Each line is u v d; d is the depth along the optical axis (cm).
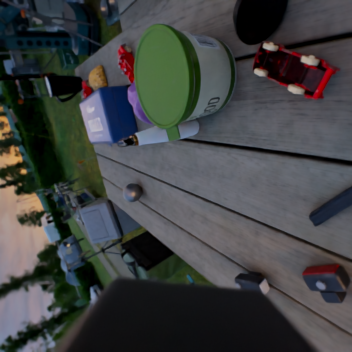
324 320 34.7
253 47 29.4
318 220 29.2
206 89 29.3
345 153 24.8
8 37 180.5
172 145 53.7
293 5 23.8
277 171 32.9
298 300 37.7
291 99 27.7
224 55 30.6
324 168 27.3
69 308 4624.9
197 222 56.4
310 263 33.4
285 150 30.9
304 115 27.1
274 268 40.0
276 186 34.0
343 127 24.1
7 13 160.6
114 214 178.0
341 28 21.2
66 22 219.5
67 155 673.2
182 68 26.5
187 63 25.4
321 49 23.2
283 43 26.2
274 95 29.4
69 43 218.8
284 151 33.3
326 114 25.1
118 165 91.5
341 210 26.4
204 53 27.9
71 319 1829.9
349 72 21.9
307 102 26.3
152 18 43.9
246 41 25.2
